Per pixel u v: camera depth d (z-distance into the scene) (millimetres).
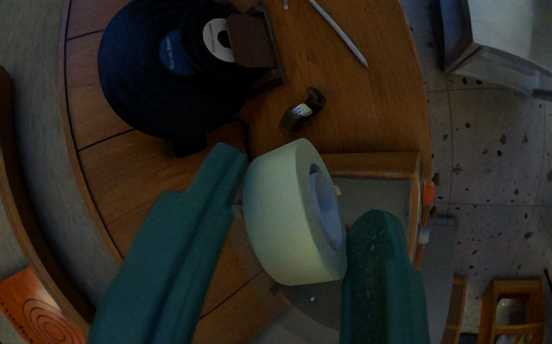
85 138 243
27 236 113
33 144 160
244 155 58
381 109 261
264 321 575
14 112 107
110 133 282
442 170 786
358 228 75
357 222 79
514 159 457
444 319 367
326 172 90
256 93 410
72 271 211
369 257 61
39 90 154
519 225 459
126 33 187
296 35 303
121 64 193
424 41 618
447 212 816
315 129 359
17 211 101
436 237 742
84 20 183
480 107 542
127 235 306
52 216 195
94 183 260
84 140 242
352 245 75
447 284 486
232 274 490
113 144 288
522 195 438
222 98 323
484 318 486
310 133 370
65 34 156
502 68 326
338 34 254
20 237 99
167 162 374
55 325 113
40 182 177
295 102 366
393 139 265
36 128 163
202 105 297
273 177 56
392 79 231
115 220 290
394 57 215
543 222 308
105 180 278
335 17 243
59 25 143
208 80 301
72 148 220
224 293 468
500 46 111
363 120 289
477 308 682
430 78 678
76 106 221
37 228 154
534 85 219
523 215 436
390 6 181
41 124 172
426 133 225
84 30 192
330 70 292
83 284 224
